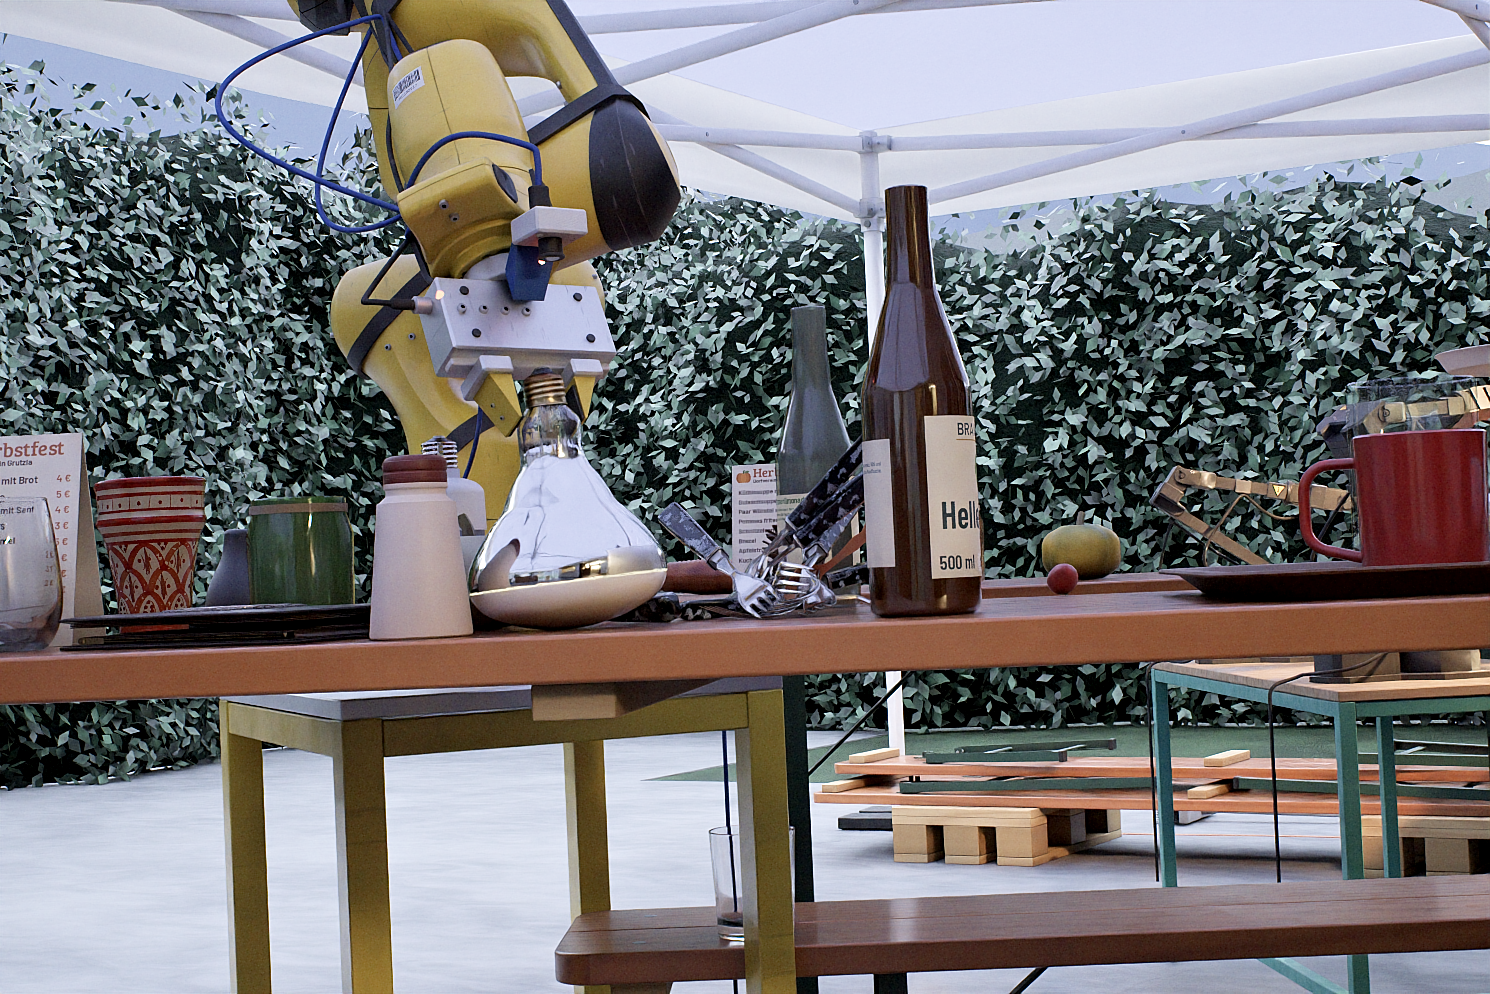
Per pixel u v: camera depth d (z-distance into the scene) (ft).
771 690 6.188
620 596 4.399
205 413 33.001
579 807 7.414
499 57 5.452
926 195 4.372
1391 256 29.366
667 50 18.725
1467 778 17.308
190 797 28.420
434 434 6.482
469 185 4.507
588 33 16.300
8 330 28.848
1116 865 18.479
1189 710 32.424
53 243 31.038
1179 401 32.543
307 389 36.432
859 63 20.322
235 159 36.385
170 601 5.297
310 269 37.143
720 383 34.687
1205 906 6.749
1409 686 10.678
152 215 33.851
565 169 4.996
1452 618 3.906
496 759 32.124
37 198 30.854
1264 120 20.140
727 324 34.558
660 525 35.404
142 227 33.618
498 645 4.164
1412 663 11.235
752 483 8.399
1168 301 32.258
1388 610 3.923
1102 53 20.113
